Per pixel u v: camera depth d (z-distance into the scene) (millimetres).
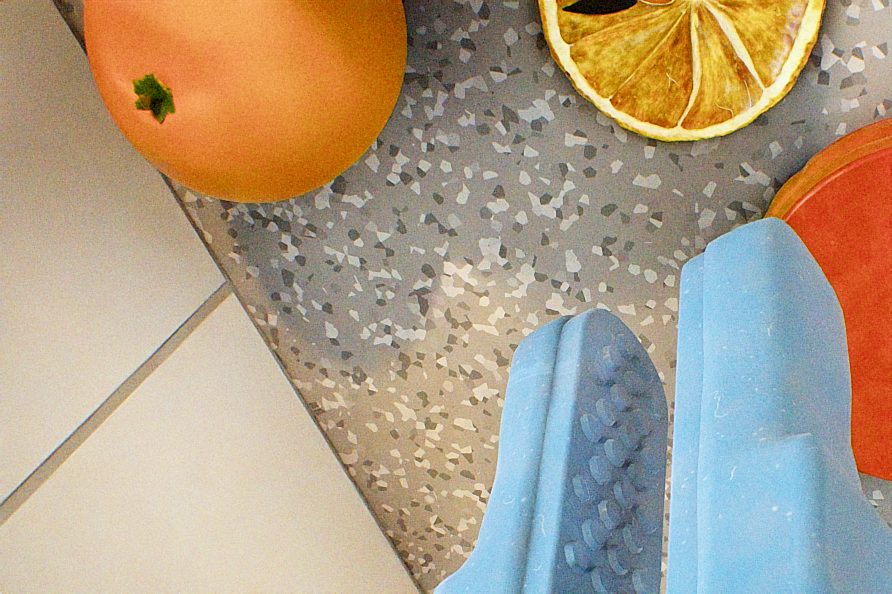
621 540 120
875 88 200
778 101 202
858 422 213
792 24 195
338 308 254
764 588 90
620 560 117
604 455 124
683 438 108
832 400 116
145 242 236
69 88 226
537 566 109
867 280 199
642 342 241
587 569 112
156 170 242
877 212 192
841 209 193
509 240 235
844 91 202
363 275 248
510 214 231
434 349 254
